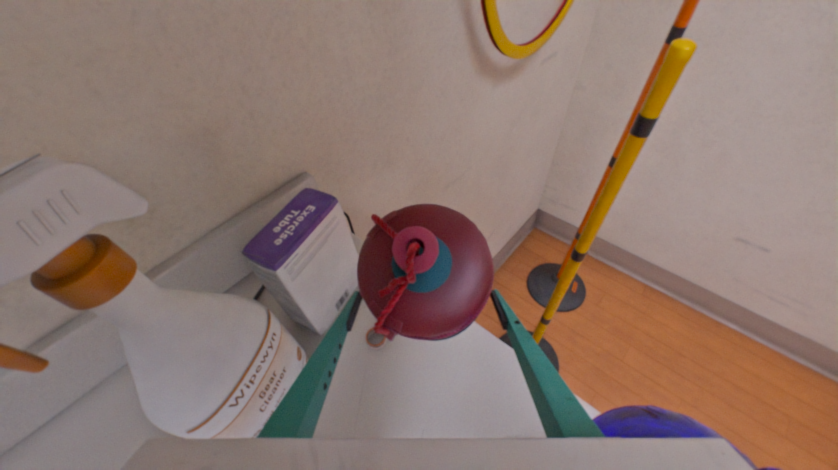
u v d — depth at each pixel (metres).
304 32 0.355
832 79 0.712
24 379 0.299
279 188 0.422
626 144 0.492
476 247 0.165
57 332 0.311
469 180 0.833
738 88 0.819
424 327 0.157
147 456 0.066
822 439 0.976
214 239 0.373
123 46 0.258
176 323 0.196
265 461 0.065
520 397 0.317
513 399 0.316
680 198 1.066
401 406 0.319
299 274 0.299
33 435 0.326
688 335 1.195
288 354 0.298
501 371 0.333
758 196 0.925
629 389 1.096
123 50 0.259
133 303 0.175
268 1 0.316
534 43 0.658
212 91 0.318
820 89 0.732
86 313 0.322
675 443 0.066
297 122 0.400
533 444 0.067
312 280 0.320
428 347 0.354
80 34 0.238
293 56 0.359
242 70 0.328
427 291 0.158
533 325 1.259
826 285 0.944
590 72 1.020
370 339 0.364
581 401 0.312
